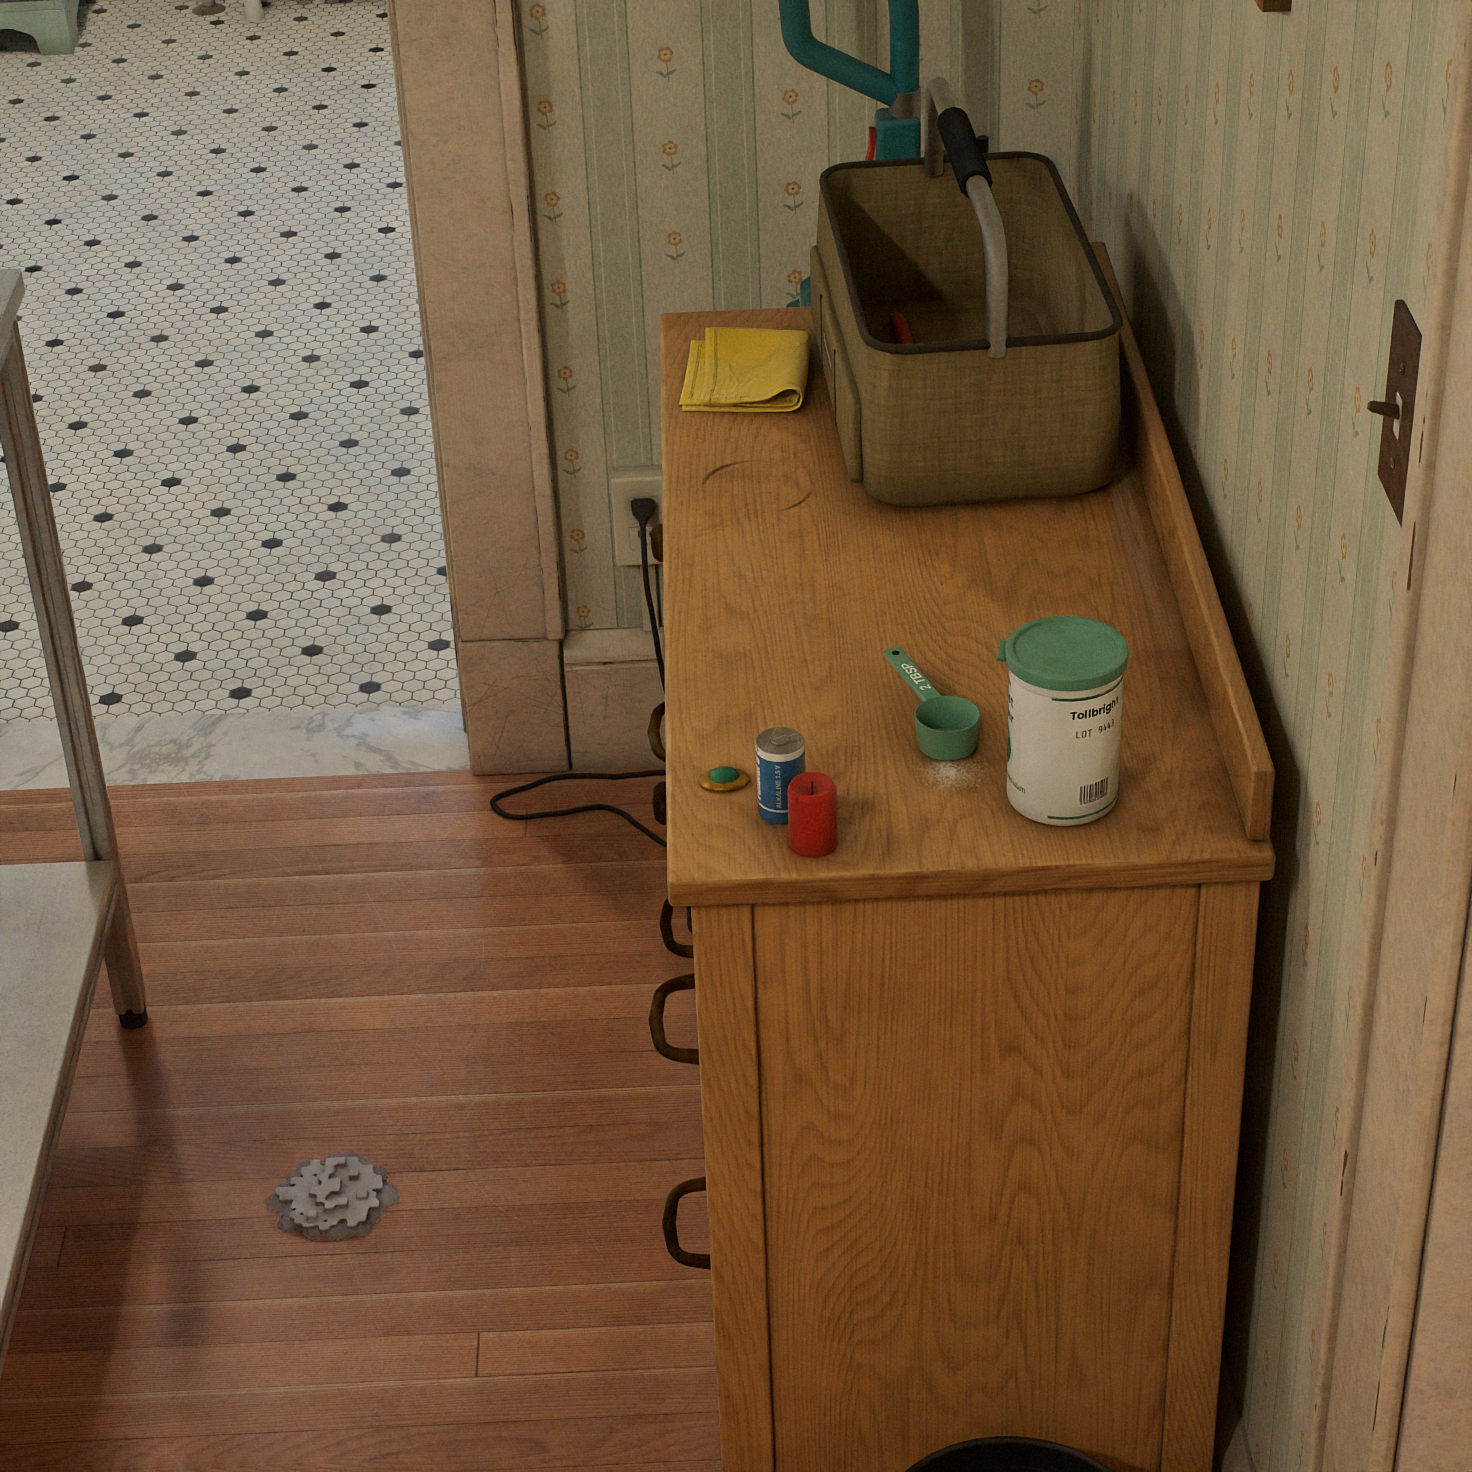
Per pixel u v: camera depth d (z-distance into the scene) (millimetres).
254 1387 2684
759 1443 2306
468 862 3358
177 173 5097
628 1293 2769
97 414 4335
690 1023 3102
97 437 4273
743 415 2539
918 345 2298
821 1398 2289
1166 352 2511
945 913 2022
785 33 2775
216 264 4770
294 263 4764
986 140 2847
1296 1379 2121
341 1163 2910
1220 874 1985
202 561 3959
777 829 2020
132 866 3374
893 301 2686
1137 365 2462
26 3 5548
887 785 2061
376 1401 2664
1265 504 2090
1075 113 3045
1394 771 1630
